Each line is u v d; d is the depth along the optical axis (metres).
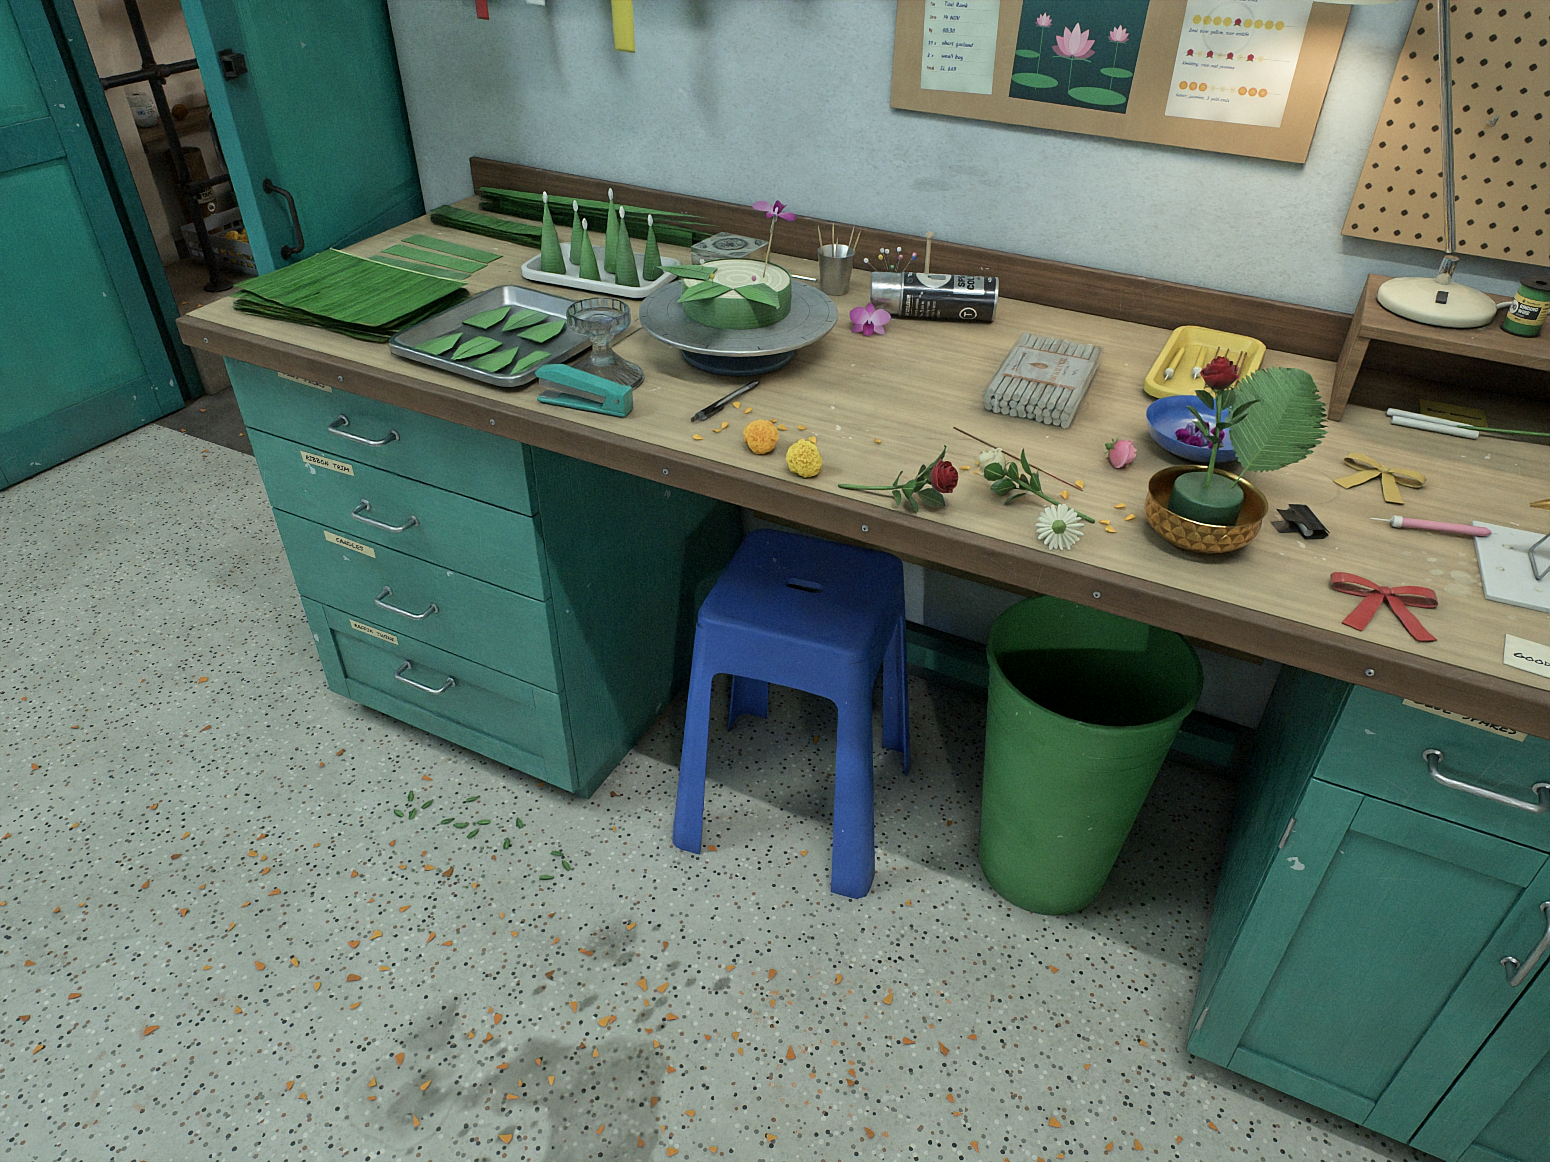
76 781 1.985
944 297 1.594
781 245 1.839
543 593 1.624
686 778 1.794
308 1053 1.573
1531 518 1.217
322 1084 1.536
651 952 1.718
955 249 1.704
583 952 1.714
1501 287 1.413
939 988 1.677
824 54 1.647
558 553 1.627
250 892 1.796
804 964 1.706
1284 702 1.638
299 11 1.752
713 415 1.377
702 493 1.297
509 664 1.765
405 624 1.841
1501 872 1.140
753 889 1.820
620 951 1.719
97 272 2.807
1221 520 1.118
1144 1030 1.627
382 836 1.896
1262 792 1.565
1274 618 1.061
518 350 1.519
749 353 1.381
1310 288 1.517
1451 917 1.207
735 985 1.674
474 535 1.622
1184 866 1.876
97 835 1.886
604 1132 1.489
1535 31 1.243
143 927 1.738
